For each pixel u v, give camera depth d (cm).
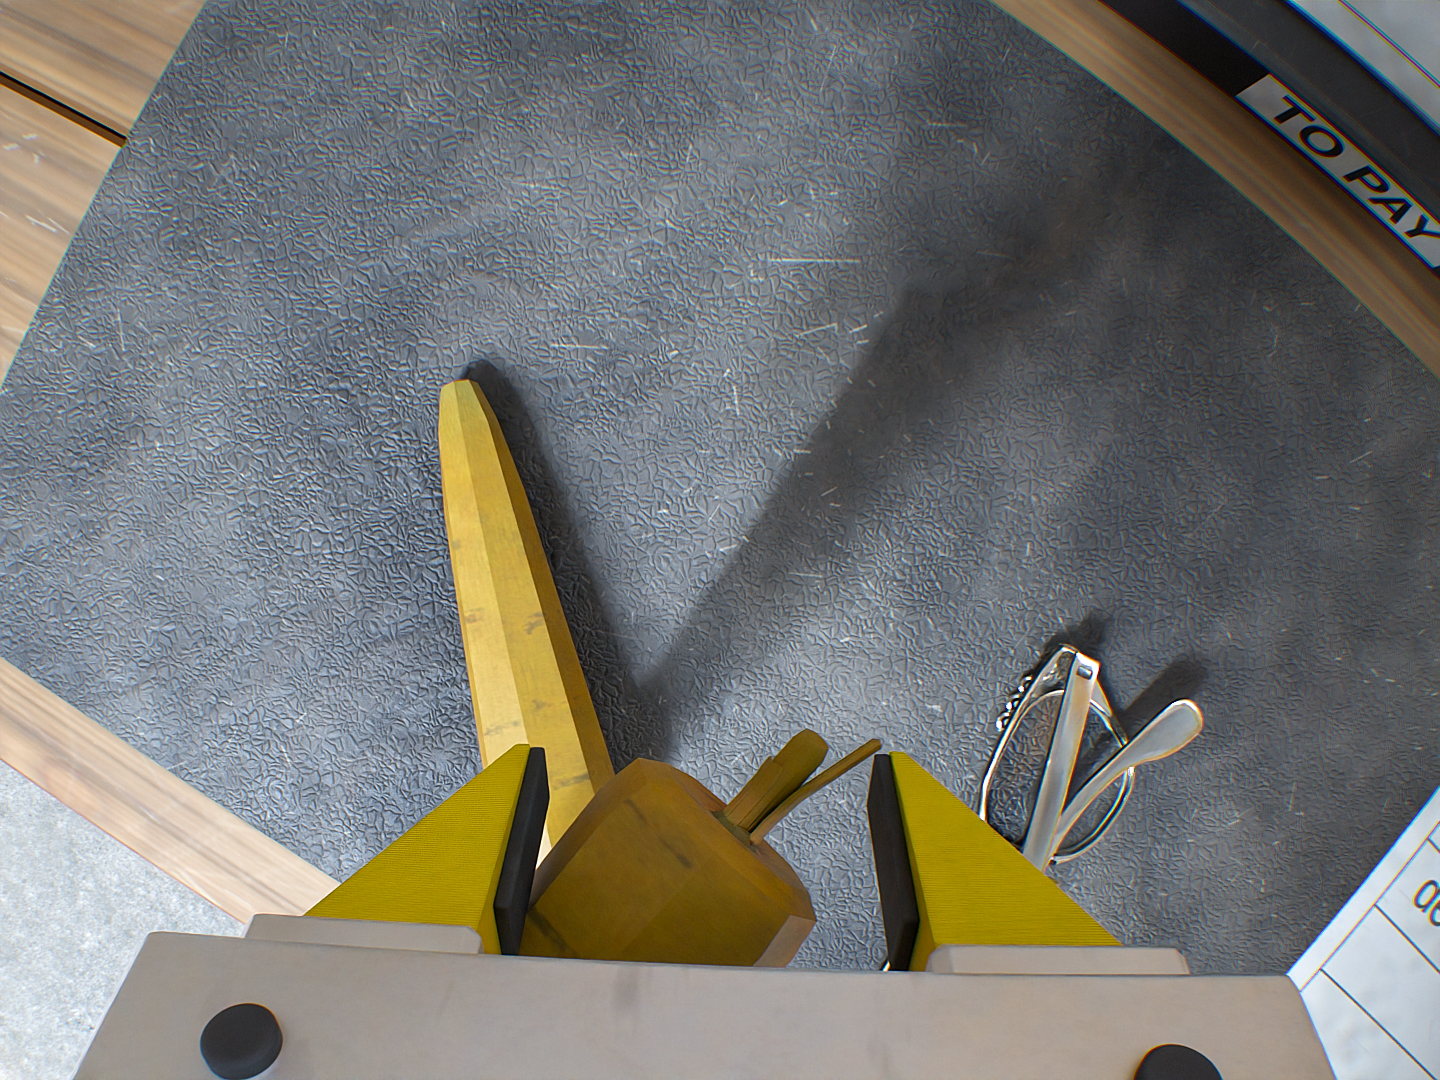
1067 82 20.5
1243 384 21.8
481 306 23.2
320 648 25.6
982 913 10.1
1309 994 25.4
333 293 23.4
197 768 26.8
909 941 10.7
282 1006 7.5
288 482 24.6
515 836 12.1
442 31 21.6
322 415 24.2
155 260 23.5
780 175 21.8
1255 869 24.7
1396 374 21.2
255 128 22.5
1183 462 22.4
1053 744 22.9
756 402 23.2
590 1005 7.3
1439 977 24.8
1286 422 21.9
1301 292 21.0
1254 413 21.9
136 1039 7.3
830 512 23.6
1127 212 21.1
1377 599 22.6
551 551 24.5
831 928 26.2
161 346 24.1
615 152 22.0
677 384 23.2
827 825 25.5
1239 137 20.3
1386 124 19.2
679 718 25.2
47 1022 118.1
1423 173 19.4
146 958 8.0
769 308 22.6
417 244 22.9
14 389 24.6
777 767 12.2
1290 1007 6.6
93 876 112.2
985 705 24.4
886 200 21.7
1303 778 24.0
